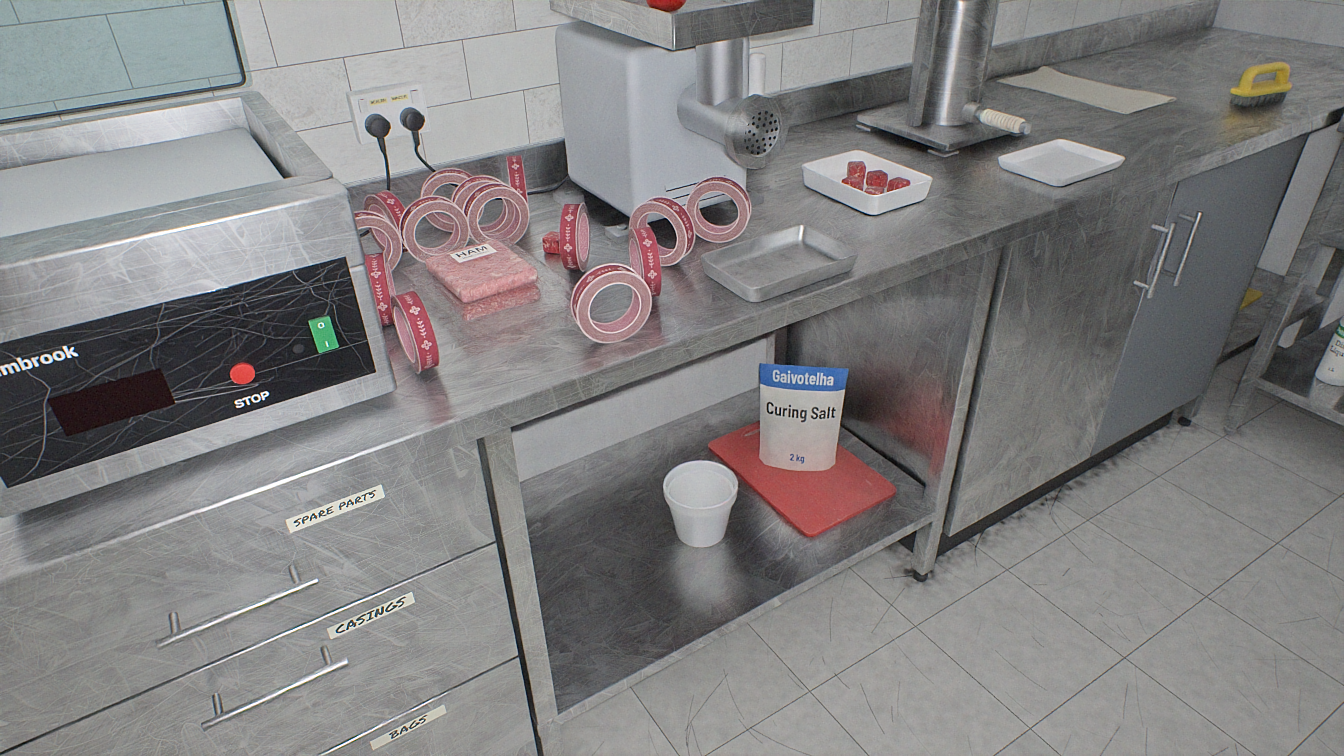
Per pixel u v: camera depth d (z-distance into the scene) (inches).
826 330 79.52
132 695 38.01
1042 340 67.03
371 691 45.51
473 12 56.08
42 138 43.55
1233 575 76.69
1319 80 82.09
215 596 37.70
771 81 71.81
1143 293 72.67
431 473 40.96
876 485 73.91
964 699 66.82
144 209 33.66
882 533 69.61
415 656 46.06
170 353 33.97
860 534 69.58
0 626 33.18
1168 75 85.06
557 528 71.15
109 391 33.37
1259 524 81.96
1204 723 64.51
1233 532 81.17
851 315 75.72
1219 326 85.01
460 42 56.52
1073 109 76.53
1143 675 68.19
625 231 55.40
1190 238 69.25
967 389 65.31
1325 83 81.19
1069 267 64.09
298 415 38.25
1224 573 76.91
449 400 40.74
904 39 77.72
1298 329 105.94
